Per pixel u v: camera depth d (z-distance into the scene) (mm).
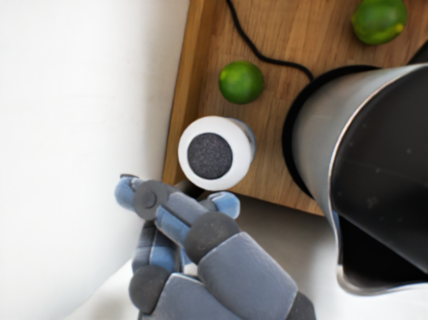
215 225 89
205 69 344
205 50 330
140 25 217
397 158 102
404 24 230
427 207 101
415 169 100
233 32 323
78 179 192
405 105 99
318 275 266
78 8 150
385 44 273
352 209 115
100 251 242
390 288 124
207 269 81
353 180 112
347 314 212
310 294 234
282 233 352
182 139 252
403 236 109
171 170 338
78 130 180
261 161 345
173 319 75
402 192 104
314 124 181
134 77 231
